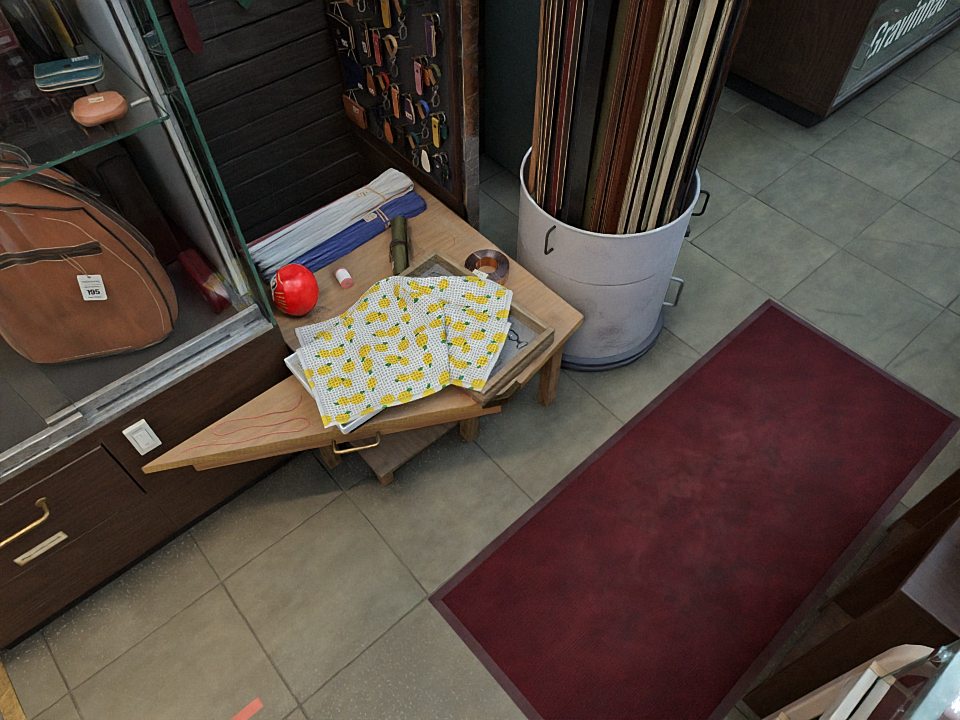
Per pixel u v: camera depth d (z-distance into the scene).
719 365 1.906
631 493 1.676
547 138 1.459
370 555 1.591
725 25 1.212
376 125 1.791
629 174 1.404
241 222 1.956
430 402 1.412
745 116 2.602
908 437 1.769
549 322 1.539
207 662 1.457
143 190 1.307
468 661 1.454
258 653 1.466
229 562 1.583
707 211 2.290
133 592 1.545
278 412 1.397
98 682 1.437
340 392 1.360
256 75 1.715
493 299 1.493
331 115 1.939
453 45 1.411
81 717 1.401
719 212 2.287
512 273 1.629
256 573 1.568
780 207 2.299
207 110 1.692
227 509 1.661
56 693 1.426
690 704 1.402
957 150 2.467
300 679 1.436
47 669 1.453
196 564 1.582
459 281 1.510
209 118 1.702
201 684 1.432
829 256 2.162
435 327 1.421
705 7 1.185
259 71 1.714
